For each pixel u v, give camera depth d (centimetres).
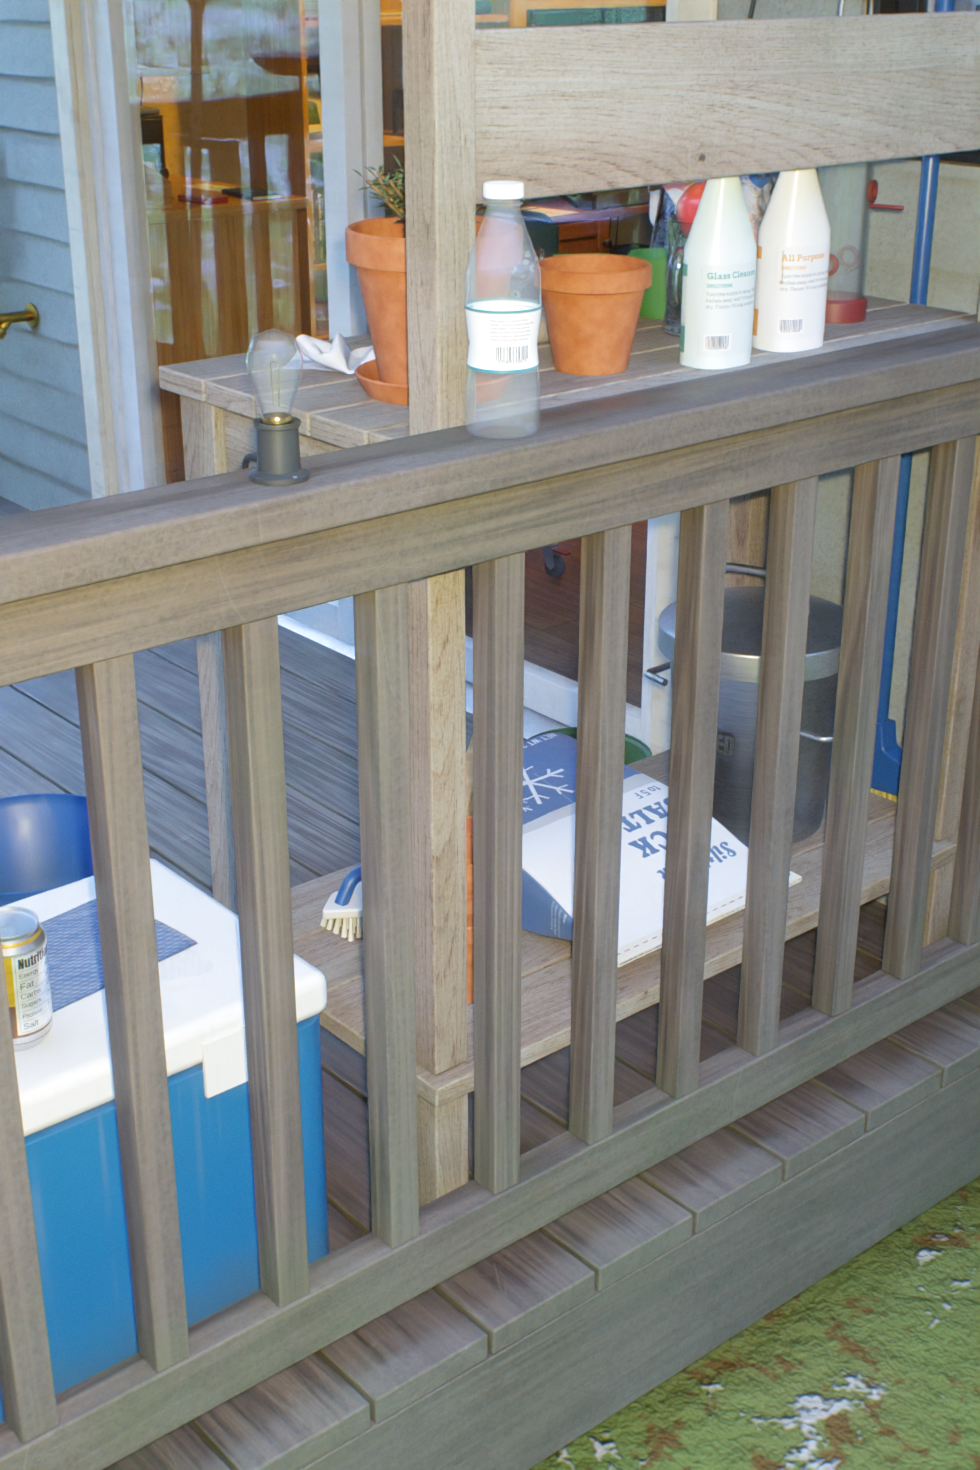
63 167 405.3
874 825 242.3
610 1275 199.2
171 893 195.4
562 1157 192.6
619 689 175.5
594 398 178.7
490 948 175.9
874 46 183.6
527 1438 198.4
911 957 225.0
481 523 157.2
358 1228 203.8
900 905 222.4
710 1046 237.4
